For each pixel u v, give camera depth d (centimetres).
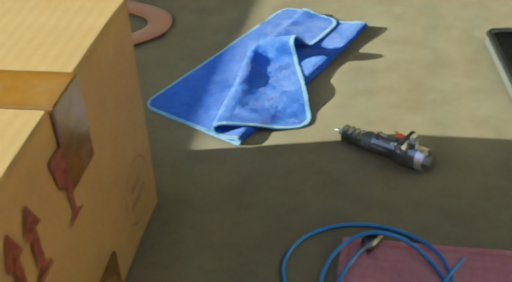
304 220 72.4
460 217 71.7
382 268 66.6
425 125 84.3
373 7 108.9
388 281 65.3
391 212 72.7
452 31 102.1
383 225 70.7
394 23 104.6
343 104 88.5
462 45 98.8
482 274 65.4
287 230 71.4
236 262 68.2
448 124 84.3
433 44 99.3
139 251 69.9
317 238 70.3
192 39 103.2
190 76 94.7
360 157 80.0
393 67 94.9
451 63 95.1
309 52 97.1
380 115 86.3
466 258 67.1
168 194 76.4
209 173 78.9
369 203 74.0
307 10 106.4
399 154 77.4
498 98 88.1
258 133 84.4
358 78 93.0
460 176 76.7
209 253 69.3
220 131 84.1
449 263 66.7
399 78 92.7
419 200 74.0
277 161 80.1
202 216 73.5
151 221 73.2
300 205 74.2
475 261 66.7
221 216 73.4
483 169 77.5
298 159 80.2
